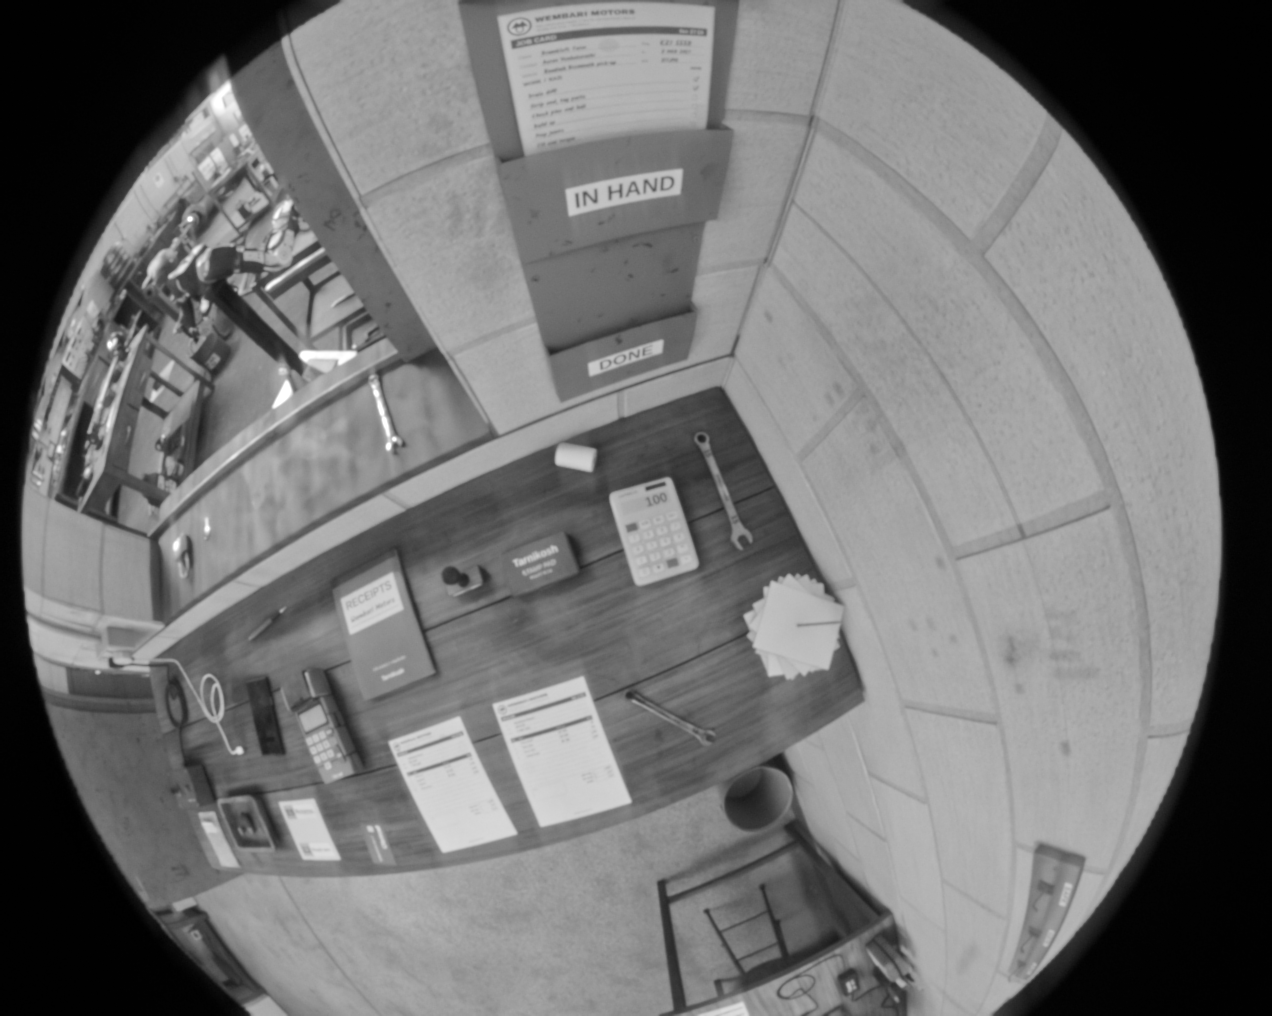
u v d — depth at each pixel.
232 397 1.815
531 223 0.252
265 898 1.082
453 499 0.638
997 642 0.278
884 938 0.546
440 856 0.499
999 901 0.232
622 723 0.557
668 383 0.622
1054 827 0.175
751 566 0.608
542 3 0.085
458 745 0.547
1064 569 0.188
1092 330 0.106
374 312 0.461
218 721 0.534
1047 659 0.214
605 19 0.107
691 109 0.192
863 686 0.576
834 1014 0.462
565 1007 1.043
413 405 0.567
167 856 0.531
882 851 0.608
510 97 0.154
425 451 0.548
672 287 0.407
